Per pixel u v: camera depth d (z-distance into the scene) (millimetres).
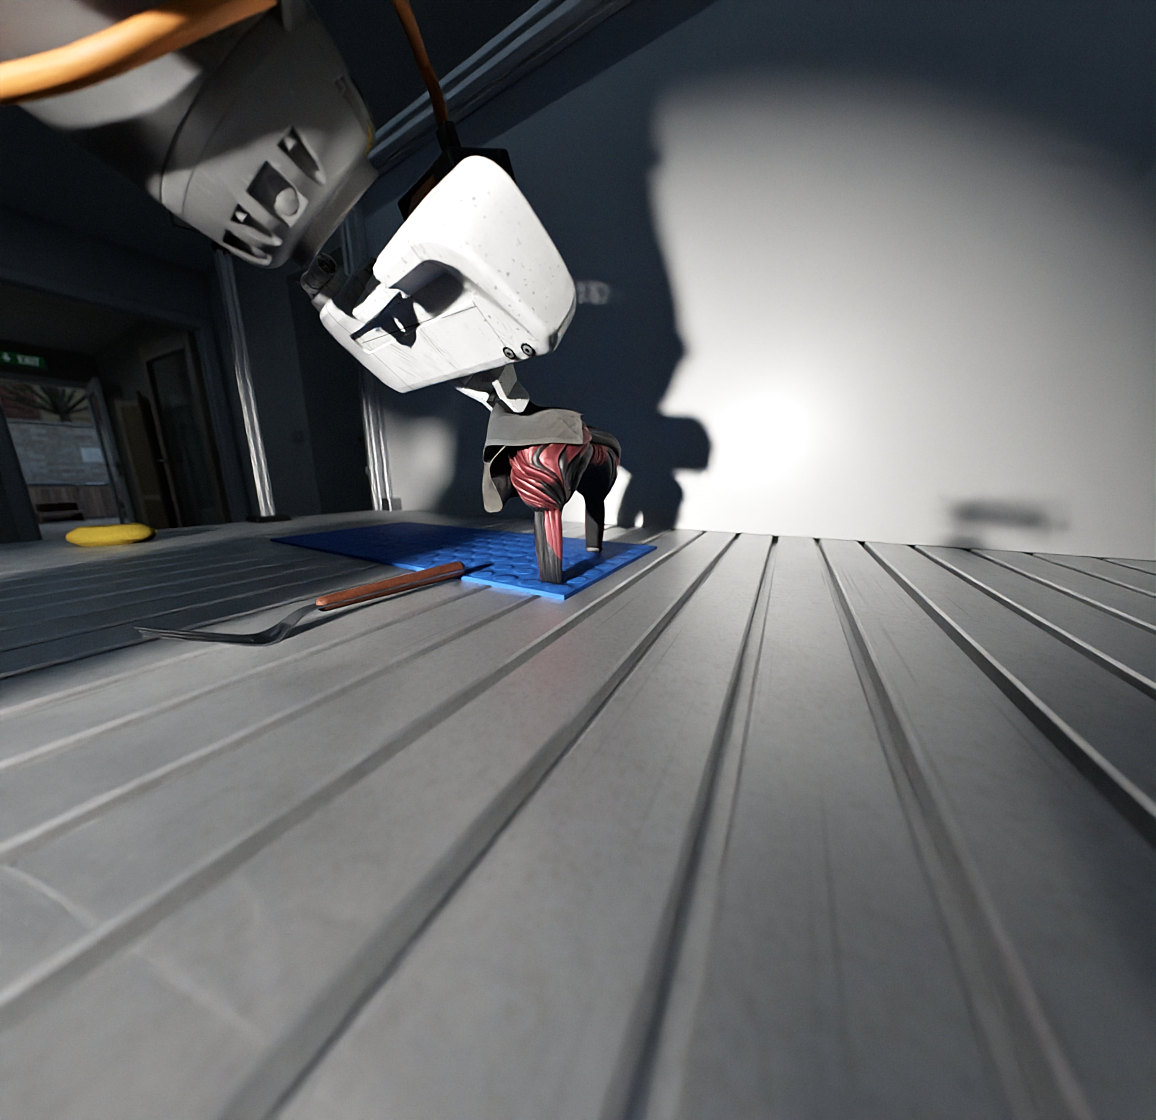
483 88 664
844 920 80
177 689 168
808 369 510
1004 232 401
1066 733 138
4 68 109
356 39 1335
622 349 636
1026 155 385
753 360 541
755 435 557
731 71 495
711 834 111
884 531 499
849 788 113
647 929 78
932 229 428
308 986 70
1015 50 377
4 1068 61
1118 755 125
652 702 156
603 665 186
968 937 86
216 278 2820
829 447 514
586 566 369
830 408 505
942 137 412
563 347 692
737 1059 61
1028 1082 66
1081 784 114
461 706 166
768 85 478
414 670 183
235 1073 60
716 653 198
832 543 500
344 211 169
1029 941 76
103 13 110
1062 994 68
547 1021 65
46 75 109
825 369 501
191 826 102
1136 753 126
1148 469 381
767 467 556
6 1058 62
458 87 662
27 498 2296
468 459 866
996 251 407
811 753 127
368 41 1341
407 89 1509
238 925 80
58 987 75
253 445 752
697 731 138
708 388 578
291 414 2635
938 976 71
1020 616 261
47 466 7751
